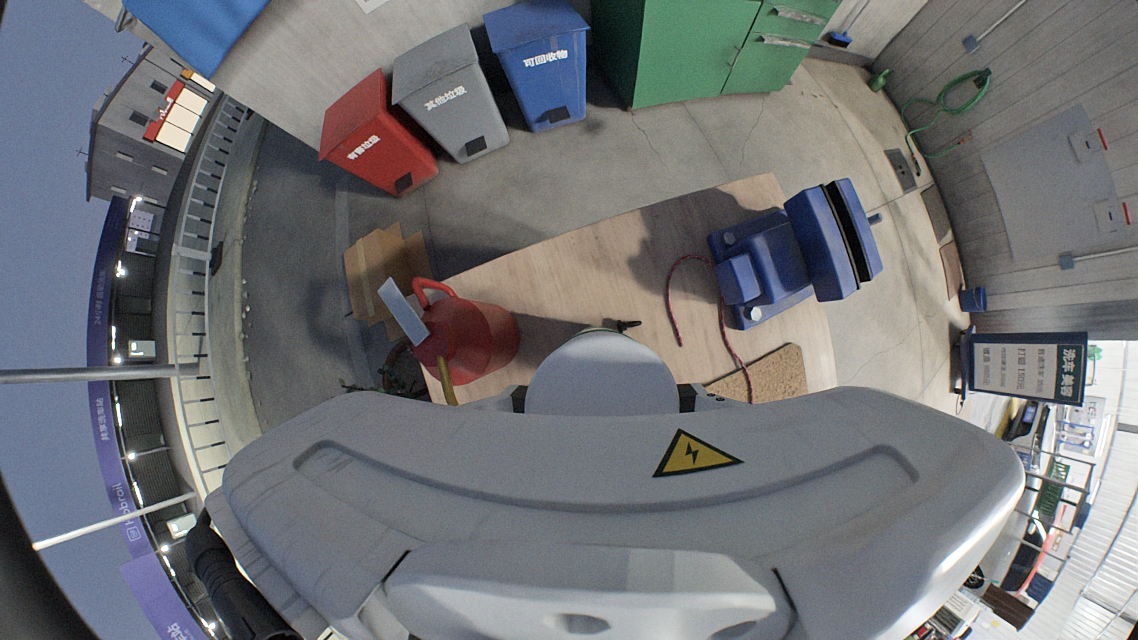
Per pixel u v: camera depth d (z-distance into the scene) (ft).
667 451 0.174
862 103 3.322
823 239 0.518
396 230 4.315
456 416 0.246
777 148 3.634
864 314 3.138
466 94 2.807
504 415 0.254
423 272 4.162
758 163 3.667
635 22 2.171
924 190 2.812
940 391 2.324
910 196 2.970
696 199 0.927
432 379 0.987
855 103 3.365
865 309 3.141
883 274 3.094
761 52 2.434
